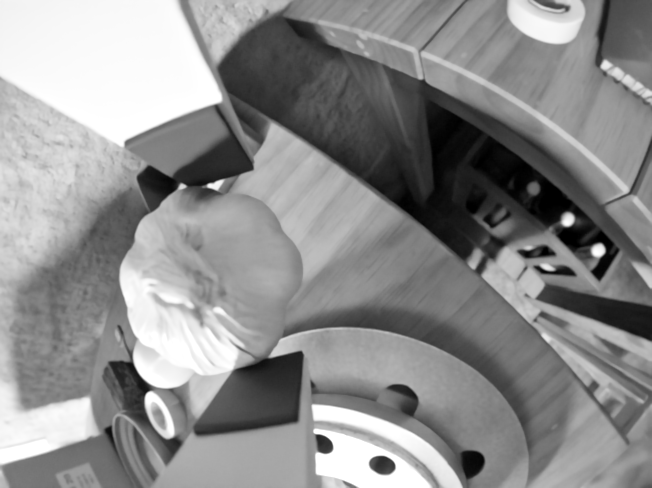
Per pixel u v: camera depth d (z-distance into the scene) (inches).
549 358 3.98
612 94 3.17
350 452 3.95
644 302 19.24
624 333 8.48
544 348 4.07
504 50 4.49
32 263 7.44
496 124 7.52
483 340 4.73
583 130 3.71
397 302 5.65
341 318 6.22
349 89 14.46
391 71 9.57
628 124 3.04
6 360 7.89
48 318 9.40
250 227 2.23
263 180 7.52
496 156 25.64
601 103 3.38
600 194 4.16
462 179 20.78
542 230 15.45
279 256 2.34
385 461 4.04
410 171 22.61
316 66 11.62
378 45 6.48
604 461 2.70
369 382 4.86
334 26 6.85
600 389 18.90
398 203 38.18
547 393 3.88
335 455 4.07
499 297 4.67
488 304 4.75
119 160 8.31
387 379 4.73
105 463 10.07
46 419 12.62
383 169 26.14
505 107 4.99
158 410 9.18
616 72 2.85
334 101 14.44
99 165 7.78
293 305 6.83
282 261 2.34
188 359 2.03
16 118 4.32
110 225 9.78
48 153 5.91
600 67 3.17
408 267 5.59
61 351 11.15
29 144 5.16
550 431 3.67
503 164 25.80
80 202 8.01
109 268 11.10
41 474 6.50
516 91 4.45
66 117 5.71
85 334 12.12
